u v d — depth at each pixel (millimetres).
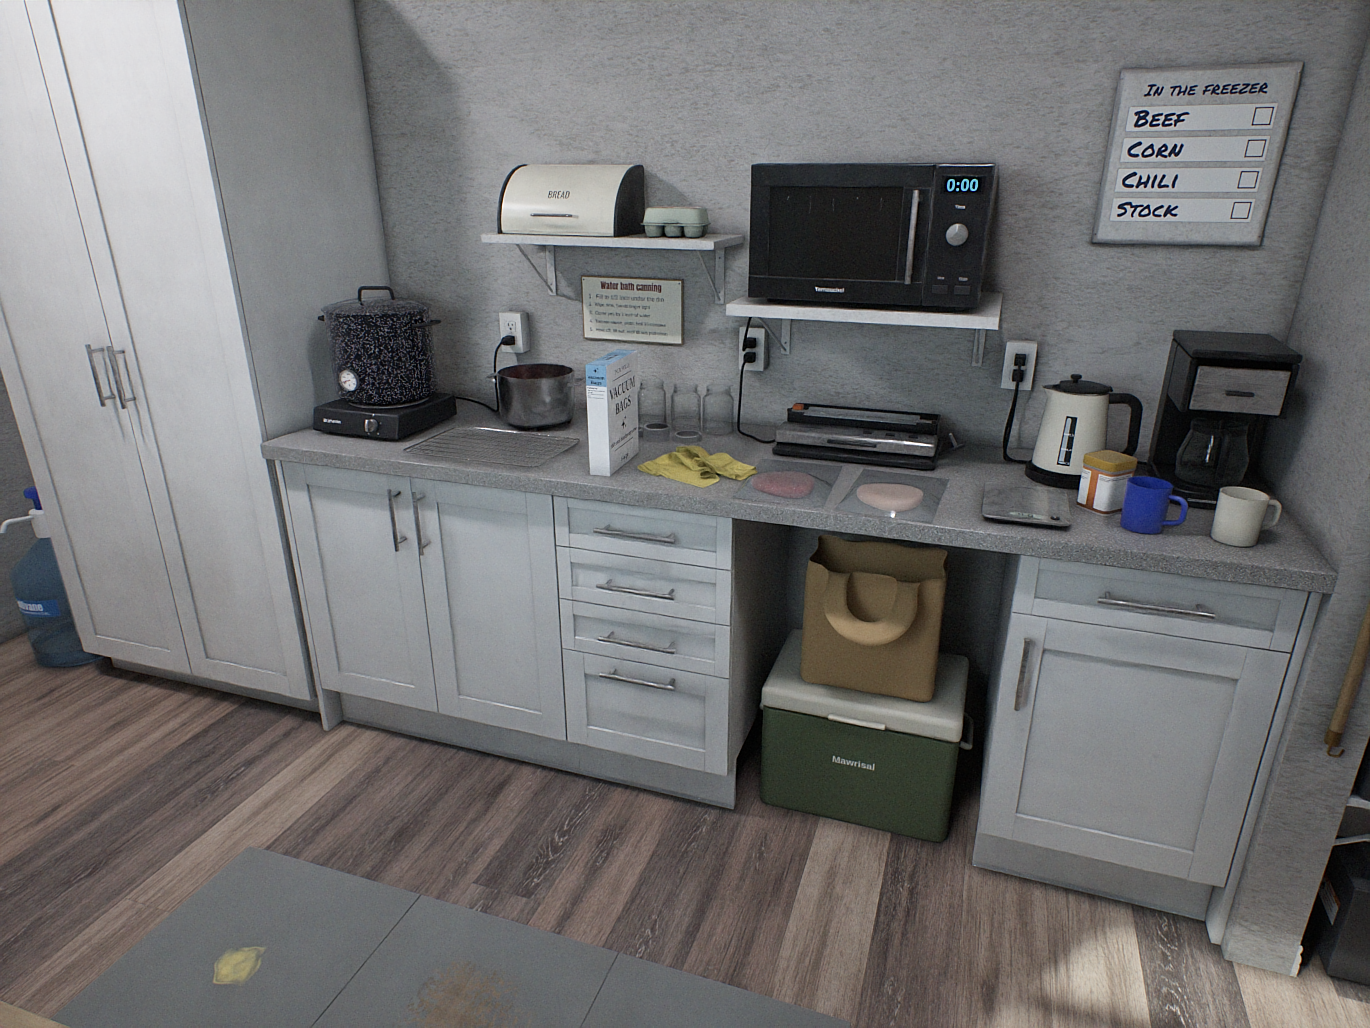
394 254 2674
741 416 2492
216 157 2079
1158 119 1921
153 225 2189
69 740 2599
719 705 2141
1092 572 1736
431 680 2428
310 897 2033
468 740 2554
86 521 2659
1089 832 1936
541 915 1989
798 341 2363
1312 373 1815
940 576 2209
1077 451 1954
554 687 2293
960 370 2254
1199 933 1957
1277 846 1770
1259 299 1992
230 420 2333
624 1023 1735
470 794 2374
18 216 2321
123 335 2338
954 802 2353
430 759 2514
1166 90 1900
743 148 2237
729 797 2314
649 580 2090
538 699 2336
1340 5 1777
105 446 2520
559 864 2135
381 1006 1770
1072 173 2023
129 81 2065
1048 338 2160
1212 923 1937
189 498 2484
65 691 2842
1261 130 1872
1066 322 2135
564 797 2363
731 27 2149
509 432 2343
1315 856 1752
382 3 2413
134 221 2204
